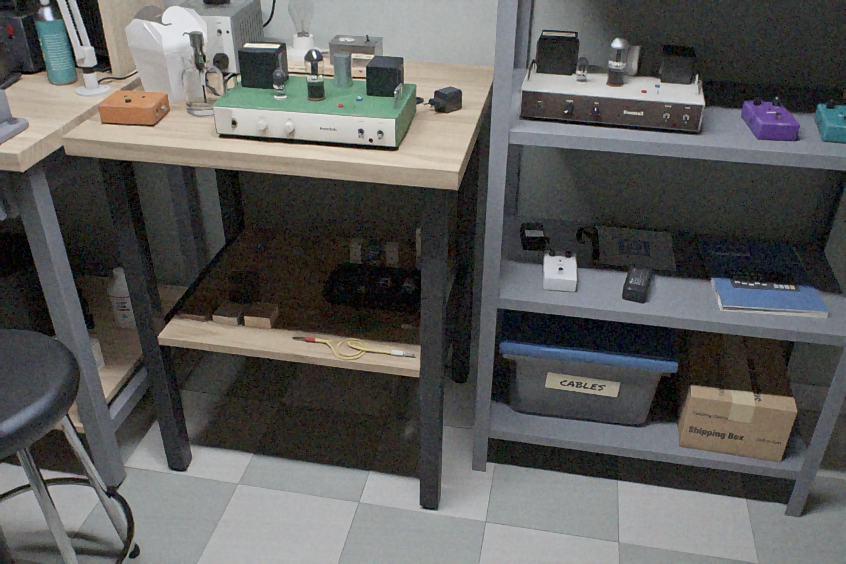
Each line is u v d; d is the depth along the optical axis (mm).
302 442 2065
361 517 1857
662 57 1538
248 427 2111
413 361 1678
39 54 1754
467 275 2035
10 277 1849
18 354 1363
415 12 1829
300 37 1777
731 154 1450
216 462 2001
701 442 1845
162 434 1908
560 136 1492
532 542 1801
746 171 1881
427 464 1795
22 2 1720
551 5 1765
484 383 1834
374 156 1393
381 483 1948
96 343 1958
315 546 1785
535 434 1897
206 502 1891
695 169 1901
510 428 1914
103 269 2409
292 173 1407
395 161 1375
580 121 1547
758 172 1876
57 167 1623
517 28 1788
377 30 1868
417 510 1876
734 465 1829
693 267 1822
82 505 1879
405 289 1849
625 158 1919
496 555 1769
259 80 1485
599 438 1888
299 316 1815
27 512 1860
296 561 1750
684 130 1507
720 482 1961
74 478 1675
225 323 1785
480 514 1868
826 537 1820
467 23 1820
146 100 1507
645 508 1888
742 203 1924
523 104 1526
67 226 2348
